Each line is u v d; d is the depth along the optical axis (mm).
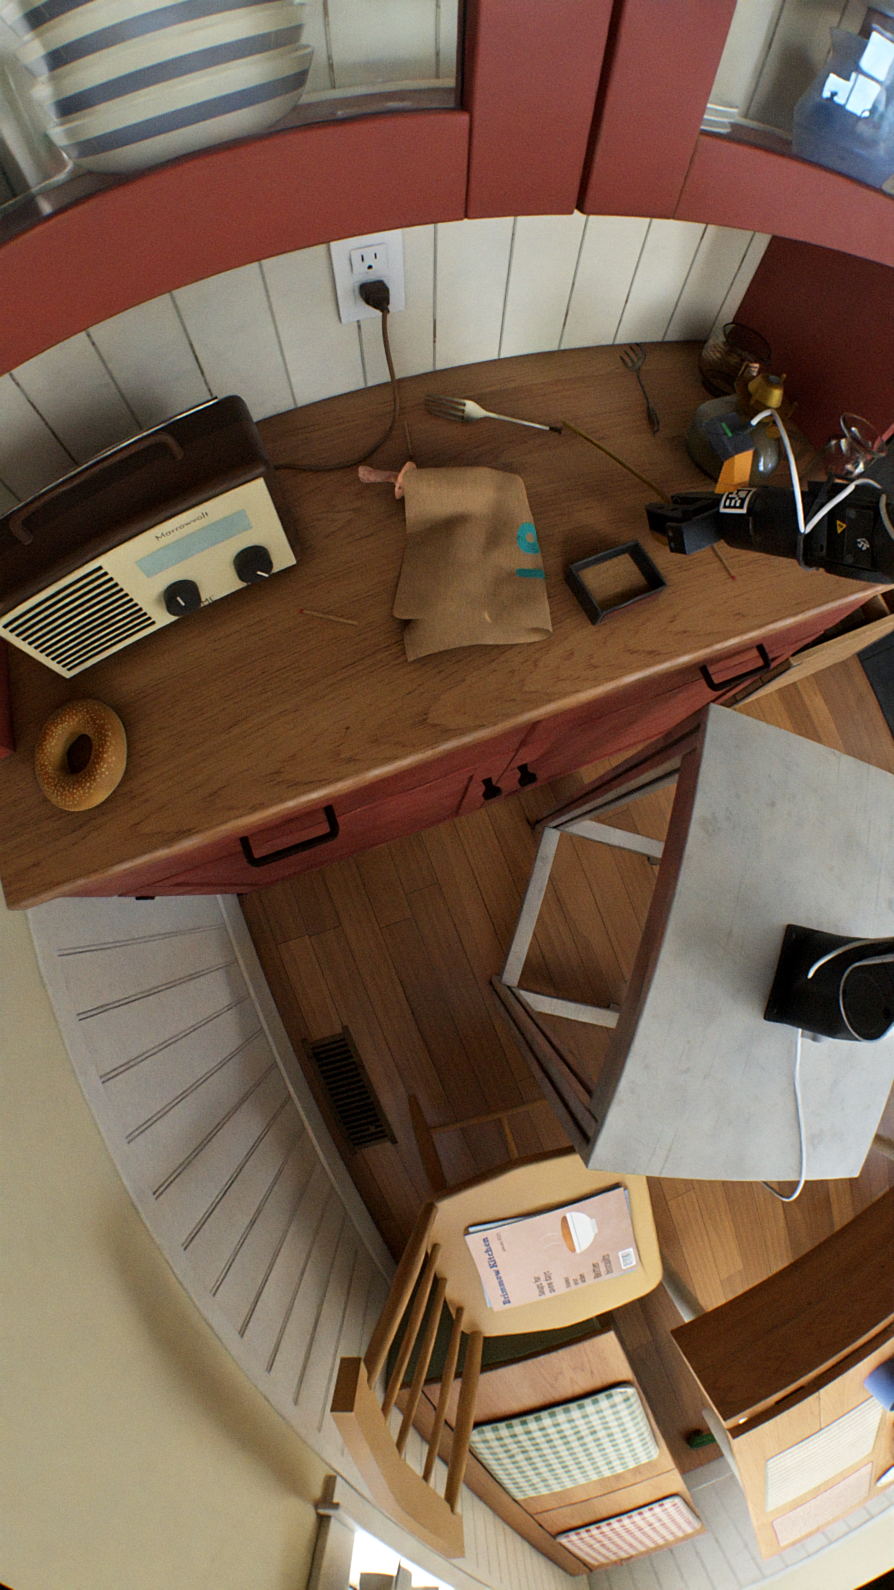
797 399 538
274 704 471
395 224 152
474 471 483
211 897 1131
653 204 157
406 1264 542
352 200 136
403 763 463
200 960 949
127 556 364
